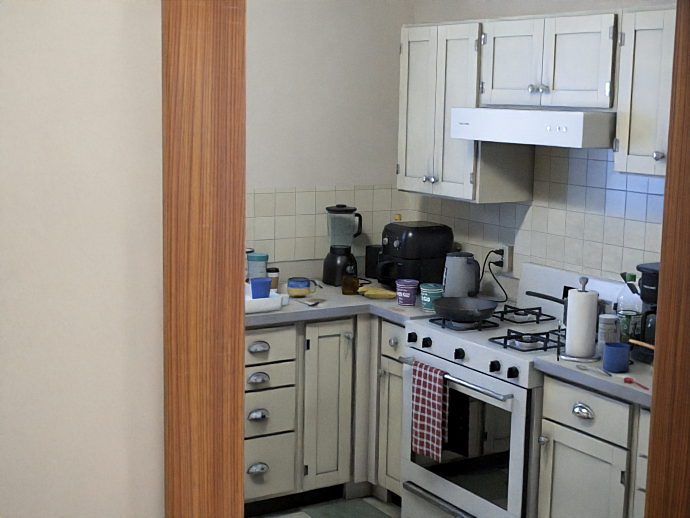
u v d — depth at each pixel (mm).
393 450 4679
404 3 5331
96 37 1401
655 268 3703
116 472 1499
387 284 5008
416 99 4860
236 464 1575
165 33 1433
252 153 5012
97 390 1468
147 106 1449
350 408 4757
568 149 4492
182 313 1497
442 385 4117
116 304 1465
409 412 4437
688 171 2120
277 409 4562
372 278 5331
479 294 4970
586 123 3778
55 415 1442
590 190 4398
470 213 5078
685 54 2108
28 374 1415
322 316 4580
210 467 1553
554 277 4538
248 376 4468
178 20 1435
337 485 4893
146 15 1431
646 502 2275
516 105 4302
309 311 4543
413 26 4864
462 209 5128
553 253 4609
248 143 4994
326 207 5108
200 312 1511
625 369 3607
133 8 1421
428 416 4207
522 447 3841
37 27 1360
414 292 4634
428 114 4776
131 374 1491
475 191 4558
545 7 4562
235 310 1539
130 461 1508
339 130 5238
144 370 1500
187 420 1524
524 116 4027
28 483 1436
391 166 5424
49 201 1398
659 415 2223
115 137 1432
